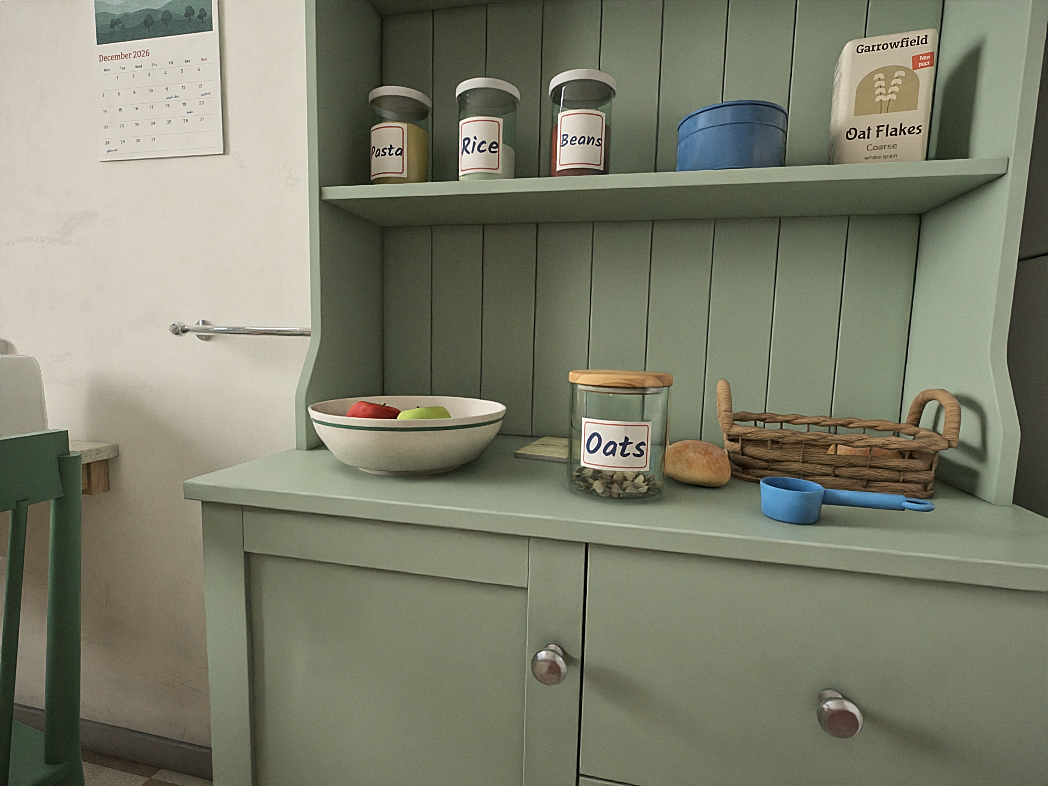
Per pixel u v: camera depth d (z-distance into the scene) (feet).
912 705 1.474
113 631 3.959
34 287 3.791
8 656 1.919
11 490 1.818
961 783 1.466
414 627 1.831
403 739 1.887
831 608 1.495
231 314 3.449
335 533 1.833
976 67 2.088
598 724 1.688
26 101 3.640
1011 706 1.419
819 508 1.606
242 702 1.999
